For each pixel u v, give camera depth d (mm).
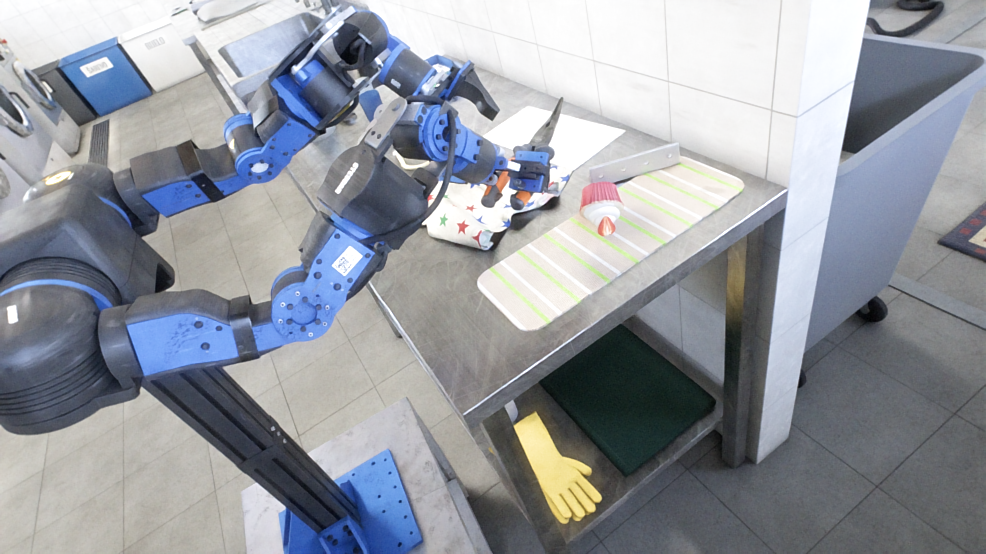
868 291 1437
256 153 706
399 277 910
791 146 776
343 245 515
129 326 470
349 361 2054
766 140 808
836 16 682
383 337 2103
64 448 2115
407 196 548
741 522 1301
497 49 1376
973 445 1296
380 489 1075
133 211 697
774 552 1239
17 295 471
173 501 1790
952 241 1727
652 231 823
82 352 457
